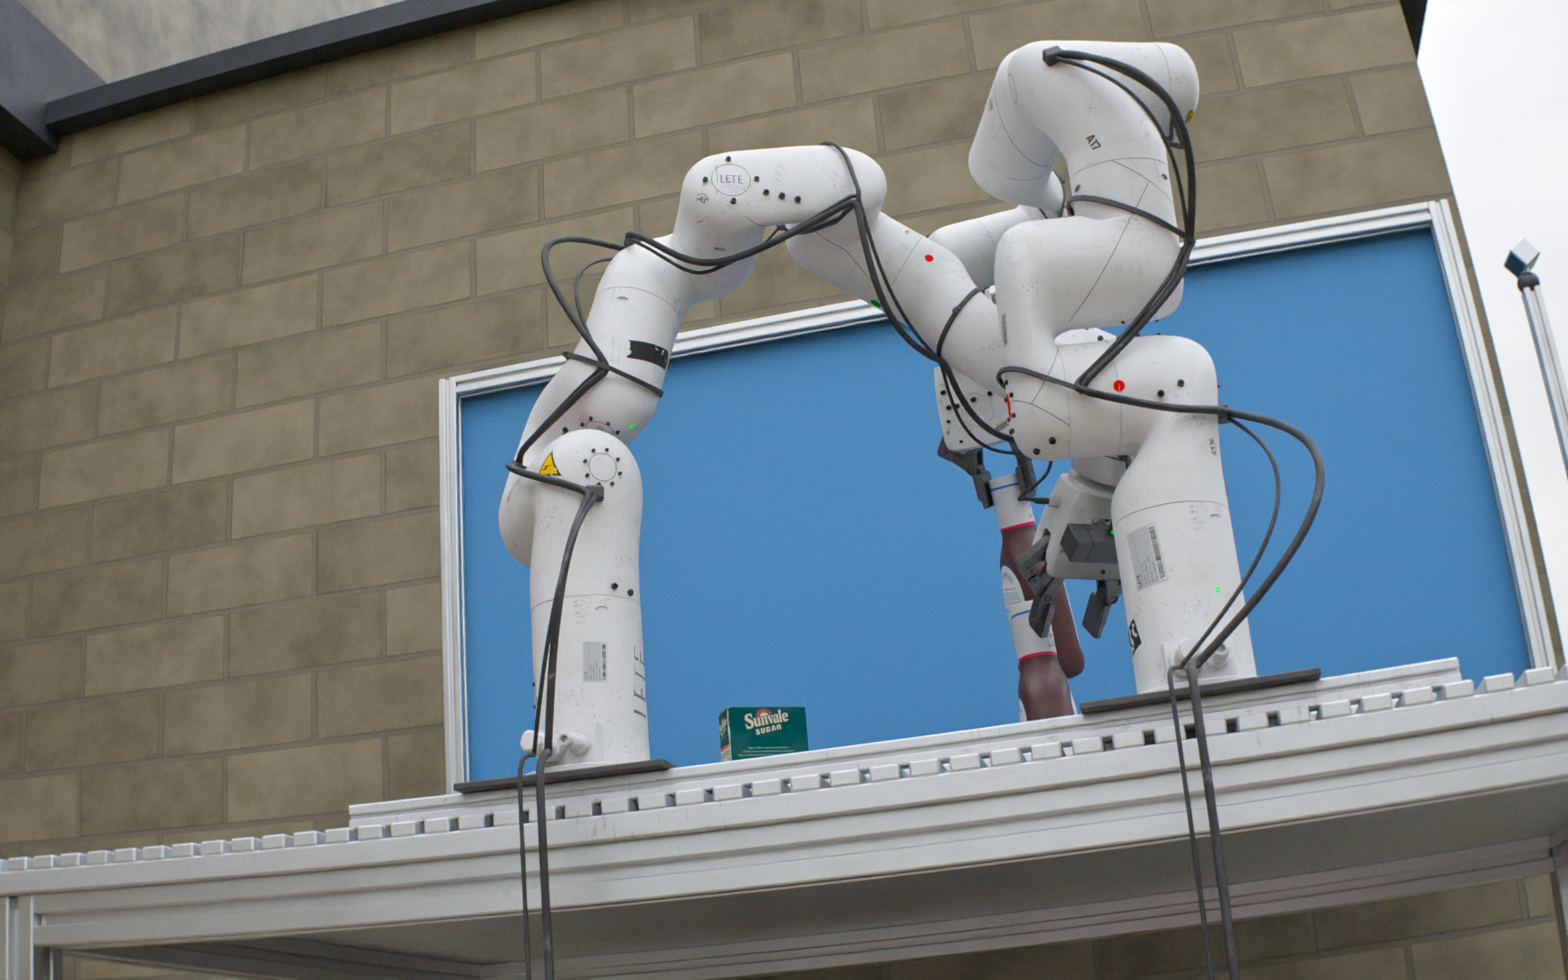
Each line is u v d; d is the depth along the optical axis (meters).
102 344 3.328
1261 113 2.869
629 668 1.396
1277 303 2.398
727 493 2.524
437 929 1.838
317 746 2.924
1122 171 1.362
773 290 2.987
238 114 3.430
